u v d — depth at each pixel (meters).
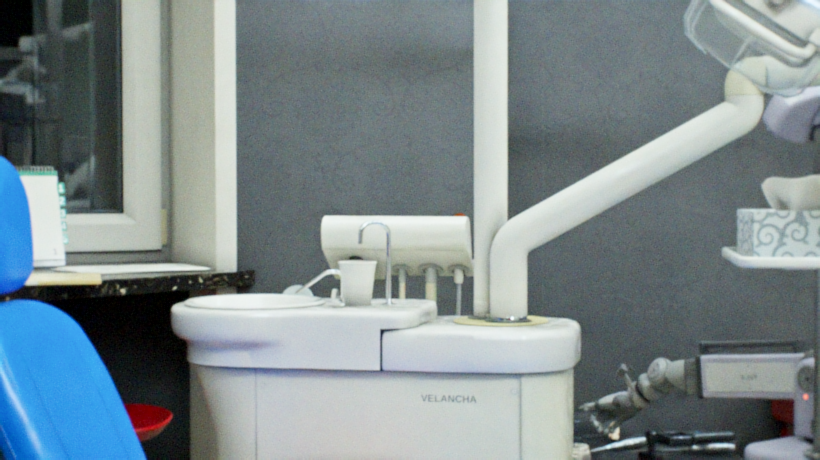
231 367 2.872
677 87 4.141
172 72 3.999
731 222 4.162
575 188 2.865
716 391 3.496
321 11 3.667
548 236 2.871
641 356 4.158
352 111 3.679
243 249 3.673
